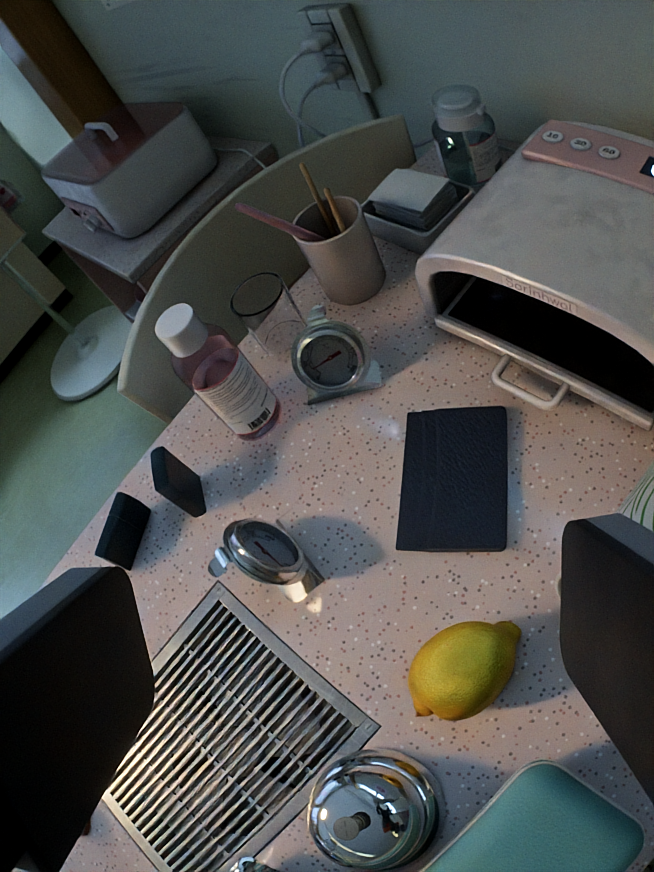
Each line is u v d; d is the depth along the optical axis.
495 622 0.318
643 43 0.311
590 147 0.344
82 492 1.535
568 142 0.354
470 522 0.346
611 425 0.348
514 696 0.293
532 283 0.310
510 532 0.341
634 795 0.235
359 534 0.378
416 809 0.252
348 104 0.641
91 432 1.639
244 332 0.629
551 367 0.361
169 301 0.536
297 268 0.646
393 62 0.526
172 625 0.393
